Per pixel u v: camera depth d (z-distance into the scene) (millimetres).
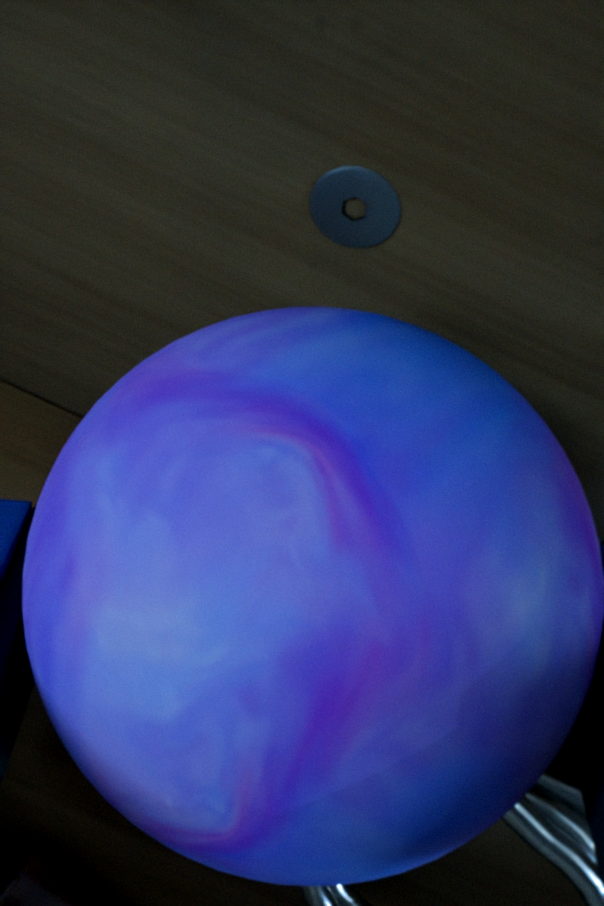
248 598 77
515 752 82
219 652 77
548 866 276
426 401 81
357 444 78
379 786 79
